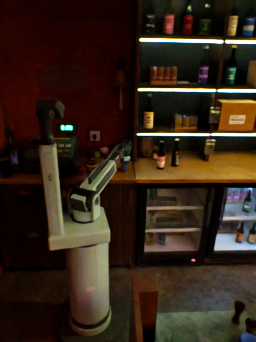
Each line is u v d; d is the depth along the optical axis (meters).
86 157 2.467
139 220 2.274
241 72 2.298
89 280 1.686
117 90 2.418
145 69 2.346
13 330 1.945
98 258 1.649
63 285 2.316
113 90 2.417
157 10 2.172
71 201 1.607
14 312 2.075
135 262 2.578
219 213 2.287
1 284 2.313
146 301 1.026
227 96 2.476
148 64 2.331
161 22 2.208
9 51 2.248
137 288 1.017
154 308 1.043
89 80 2.372
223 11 2.019
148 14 2.087
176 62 2.336
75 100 2.434
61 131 2.542
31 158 2.105
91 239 1.572
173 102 2.473
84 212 1.619
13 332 1.932
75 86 2.386
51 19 2.171
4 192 2.097
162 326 1.125
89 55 2.292
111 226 2.275
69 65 2.315
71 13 2.162
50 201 1.426
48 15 2.159
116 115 2.508
